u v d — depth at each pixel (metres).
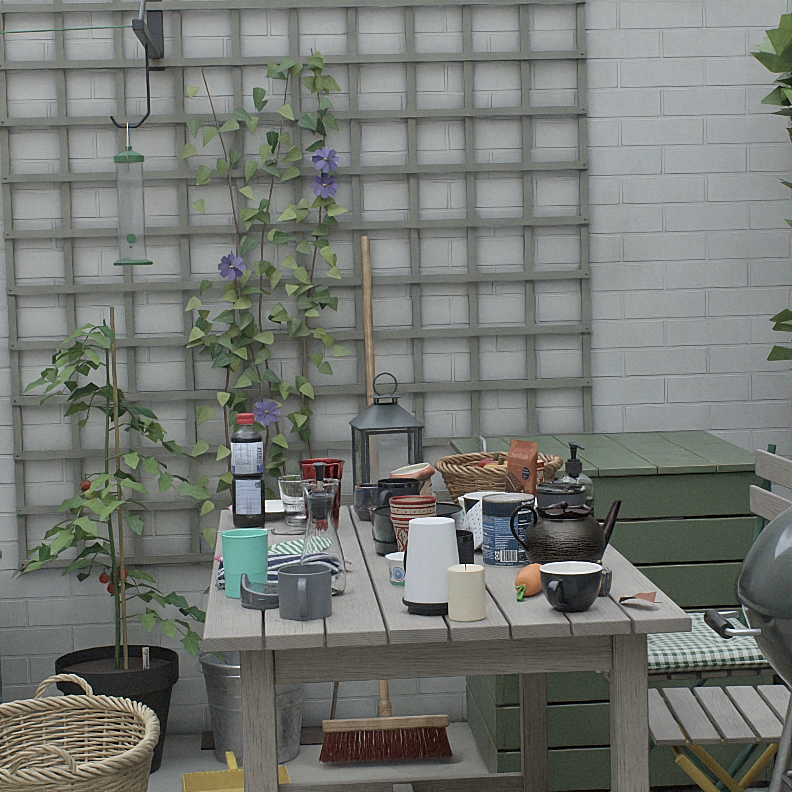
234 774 4.335
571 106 4.743
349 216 4.751
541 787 3.766
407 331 4.761
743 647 3.481
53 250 4.700
